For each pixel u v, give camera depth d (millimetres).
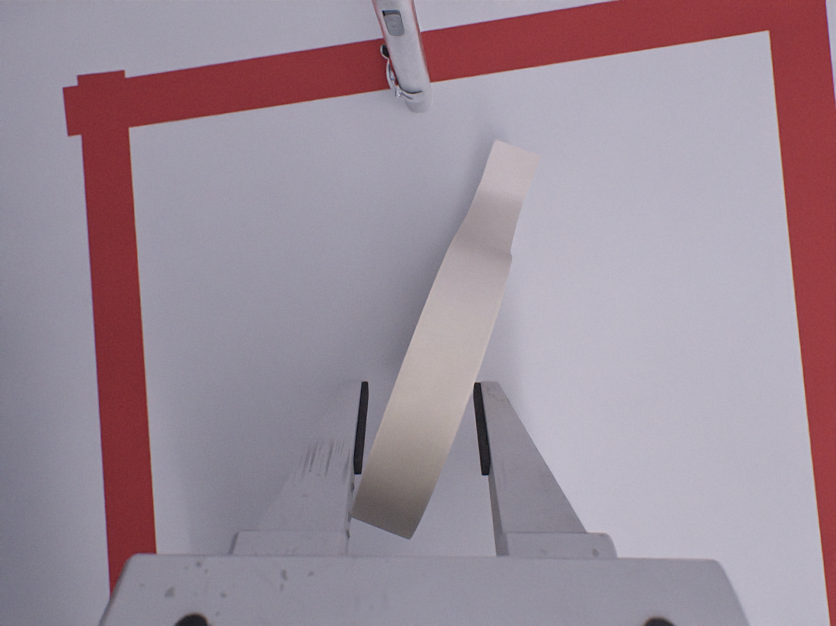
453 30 322
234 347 330
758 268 306
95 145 339
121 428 334
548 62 317
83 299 338
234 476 328
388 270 323
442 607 114
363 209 325
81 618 335
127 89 338
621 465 310
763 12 308
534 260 316
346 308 325
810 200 304
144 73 337
